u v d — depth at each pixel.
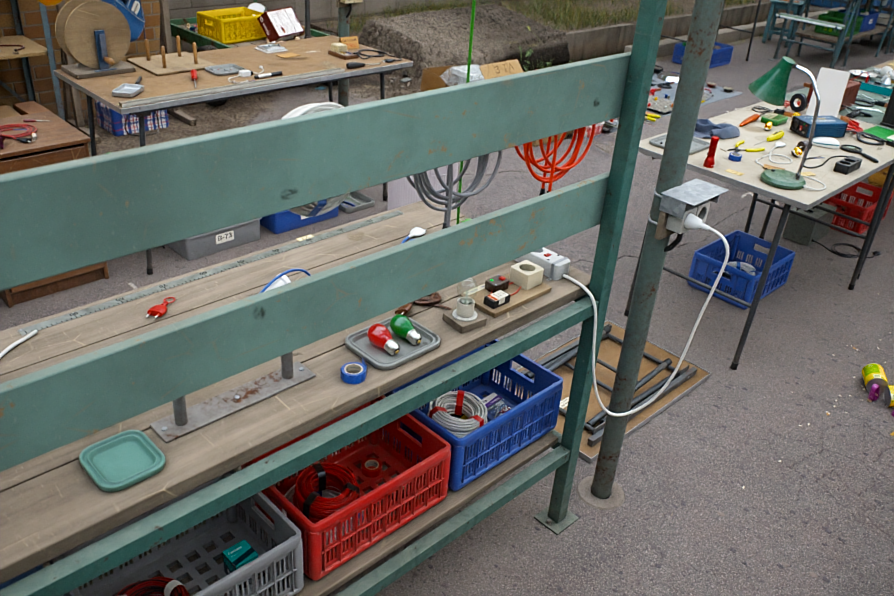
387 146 1.283
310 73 3.514
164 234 1.064
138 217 1.027
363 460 1.997
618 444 2.298
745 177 2.783
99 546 1.181
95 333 1.612
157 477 1.272
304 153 1.172
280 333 1.285
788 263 3.634
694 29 1.729
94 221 0.988
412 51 6.428
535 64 7.009
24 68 4.665
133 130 4.890
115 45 3.318
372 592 1.738
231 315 1.200
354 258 1.970
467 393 2.116
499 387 2.311
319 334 1.349
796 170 2.884
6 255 0.929
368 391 1.509
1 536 1.147
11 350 1.542
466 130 1.400
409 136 1.308
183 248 3.513
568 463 2.182
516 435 2.065
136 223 1.029
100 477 1.251
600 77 1.617
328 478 1.849
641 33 1.625
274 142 1.128
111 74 3.322
